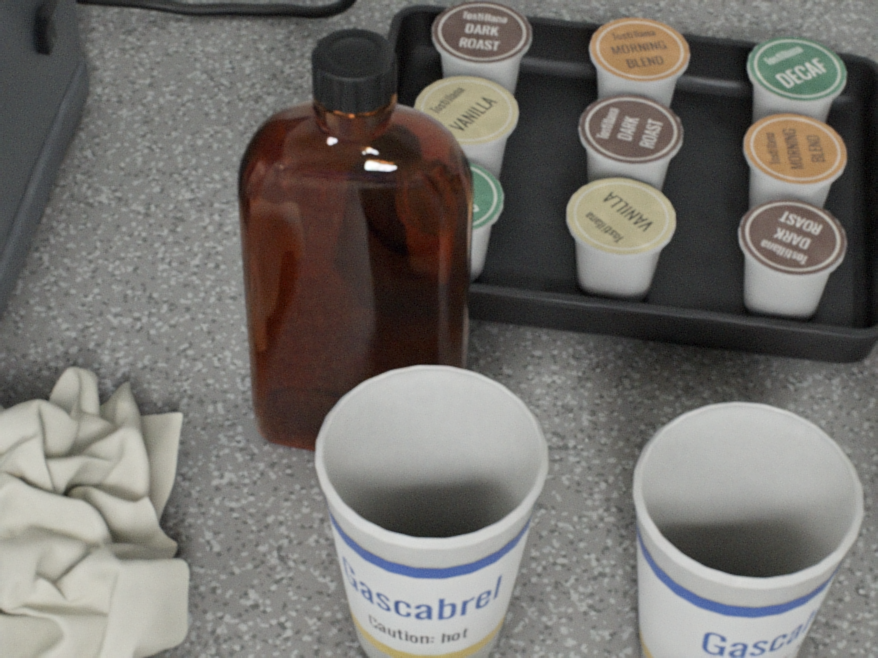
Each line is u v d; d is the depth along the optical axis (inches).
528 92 42.55
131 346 37.81
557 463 36.19
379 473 32.91
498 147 39.47
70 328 38.07
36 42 37.75
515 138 41.60
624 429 36.73
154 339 37.93
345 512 29.97
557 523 35.31
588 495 35.73
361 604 32.01
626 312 37.16
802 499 32.01
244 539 34.94
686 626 30.78
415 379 31.92
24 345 37.76
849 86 42.34
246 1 44.56
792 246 37.20
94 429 35.47
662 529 32.52
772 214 37.75
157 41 43.62
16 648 32.96
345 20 44.18
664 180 40.88
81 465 34.29
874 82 41.82
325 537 35.01
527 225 39.94
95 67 43.02
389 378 31.80
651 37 41.06
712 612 30.11
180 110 42.15
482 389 31.81
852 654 33.57
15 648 32.94
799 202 37.98
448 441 32.77
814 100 39.93
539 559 34.79
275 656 33.37
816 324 36.91
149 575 32.39
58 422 34.23
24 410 33.88
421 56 43.15
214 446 36.28
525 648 33.58
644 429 36.74
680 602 30.37
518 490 32.13
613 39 40.98
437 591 30.71
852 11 44.85
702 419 31.47
